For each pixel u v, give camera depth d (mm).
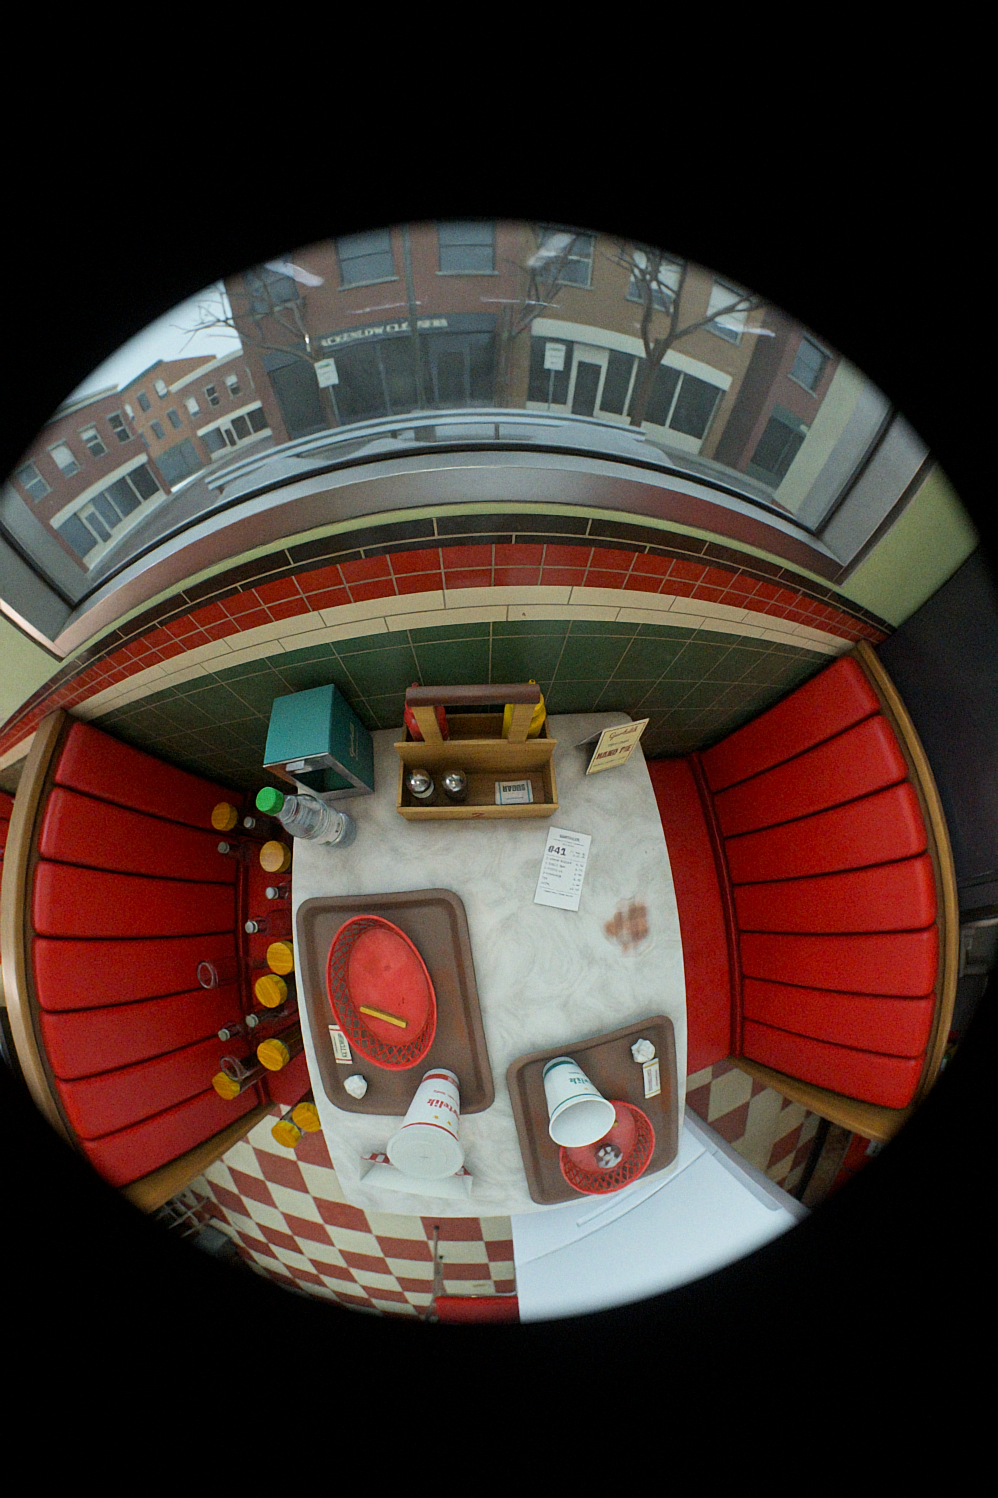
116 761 381
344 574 257
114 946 293
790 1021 376
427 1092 281
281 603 270
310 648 346
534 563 271
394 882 465
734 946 631
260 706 441
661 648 402
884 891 247
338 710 396
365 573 261
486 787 514
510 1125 304
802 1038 325
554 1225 223
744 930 623
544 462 186
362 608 304
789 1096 255
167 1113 200
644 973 400
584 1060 347
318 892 456
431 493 198
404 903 440
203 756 568
